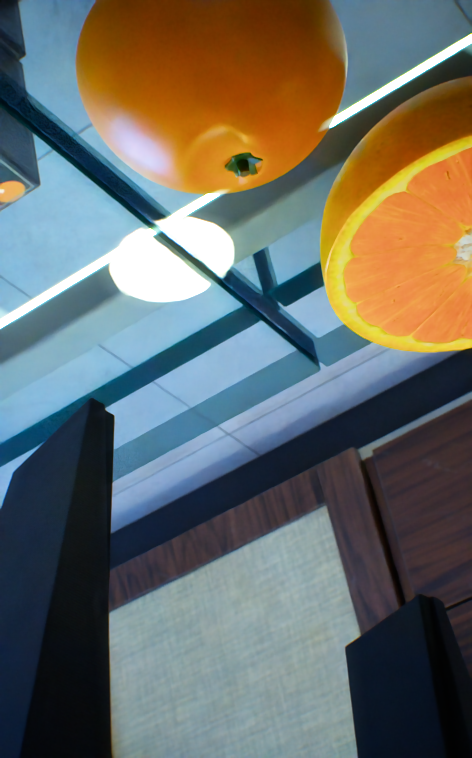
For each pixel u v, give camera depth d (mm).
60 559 144
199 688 1896
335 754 1745
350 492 1885
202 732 1864
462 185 305
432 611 193
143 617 1997
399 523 1824
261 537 1942
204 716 1873
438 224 314
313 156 370
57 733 127
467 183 304
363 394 2008
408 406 1976
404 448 1867
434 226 314
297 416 2021
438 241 318
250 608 1904
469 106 298
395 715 185
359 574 1825
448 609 1745
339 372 1953
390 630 194
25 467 173
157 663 1951
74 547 147
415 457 1852
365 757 185
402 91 363
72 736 128
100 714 132
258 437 2045
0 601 150
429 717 180
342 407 2024
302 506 1918
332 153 367
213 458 2067
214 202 384
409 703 184
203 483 2117
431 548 1783
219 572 1957
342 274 321
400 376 1989
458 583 1742
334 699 1777
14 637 140
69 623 138
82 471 157
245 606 1910
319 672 1805
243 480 2082
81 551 147
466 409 1839
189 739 1871
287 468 2047
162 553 2018
